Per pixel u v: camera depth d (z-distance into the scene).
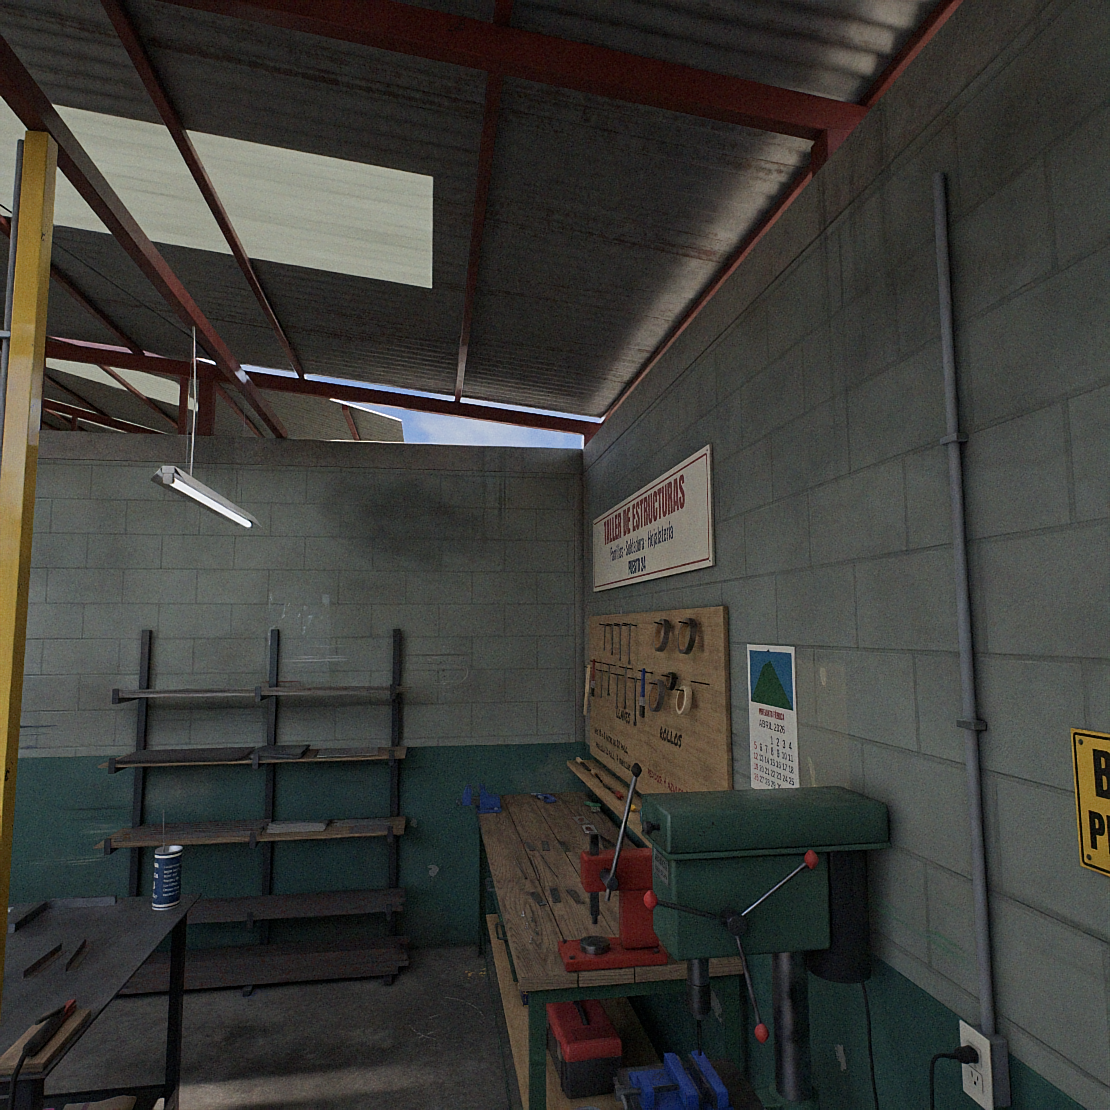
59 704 4.242
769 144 2.203
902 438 1.556
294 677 4.454
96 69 2.174
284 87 2.173
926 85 1.493
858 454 1.716
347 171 2.556
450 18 1.785
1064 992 1.145
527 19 1.833
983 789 1.317
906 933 1.523
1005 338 1.279
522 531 4.757
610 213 2.628
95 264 3.449
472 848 4.516
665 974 2.188
